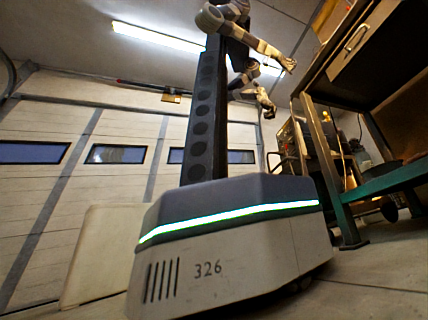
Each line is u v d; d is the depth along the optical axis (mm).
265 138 3350
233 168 2631
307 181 480
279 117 3890
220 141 665
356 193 636
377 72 874
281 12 2311
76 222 1527
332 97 1183
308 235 377
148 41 2227
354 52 753
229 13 748
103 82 2400
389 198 1133
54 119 1855
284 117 3974
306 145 1167
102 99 2271
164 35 2184
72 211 1552
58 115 1893
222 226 308
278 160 3207
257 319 257
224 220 314
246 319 266
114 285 893
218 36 1008
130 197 1829
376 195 837
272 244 305
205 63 838
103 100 2271
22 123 1700
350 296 256
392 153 1165
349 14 713
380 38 698
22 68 1889
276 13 2324
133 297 299
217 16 652
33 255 1310
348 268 398
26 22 1745
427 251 358
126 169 1948
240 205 333
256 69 1201
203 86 746
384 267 339
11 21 1705
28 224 1380
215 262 280
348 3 1825
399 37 714
